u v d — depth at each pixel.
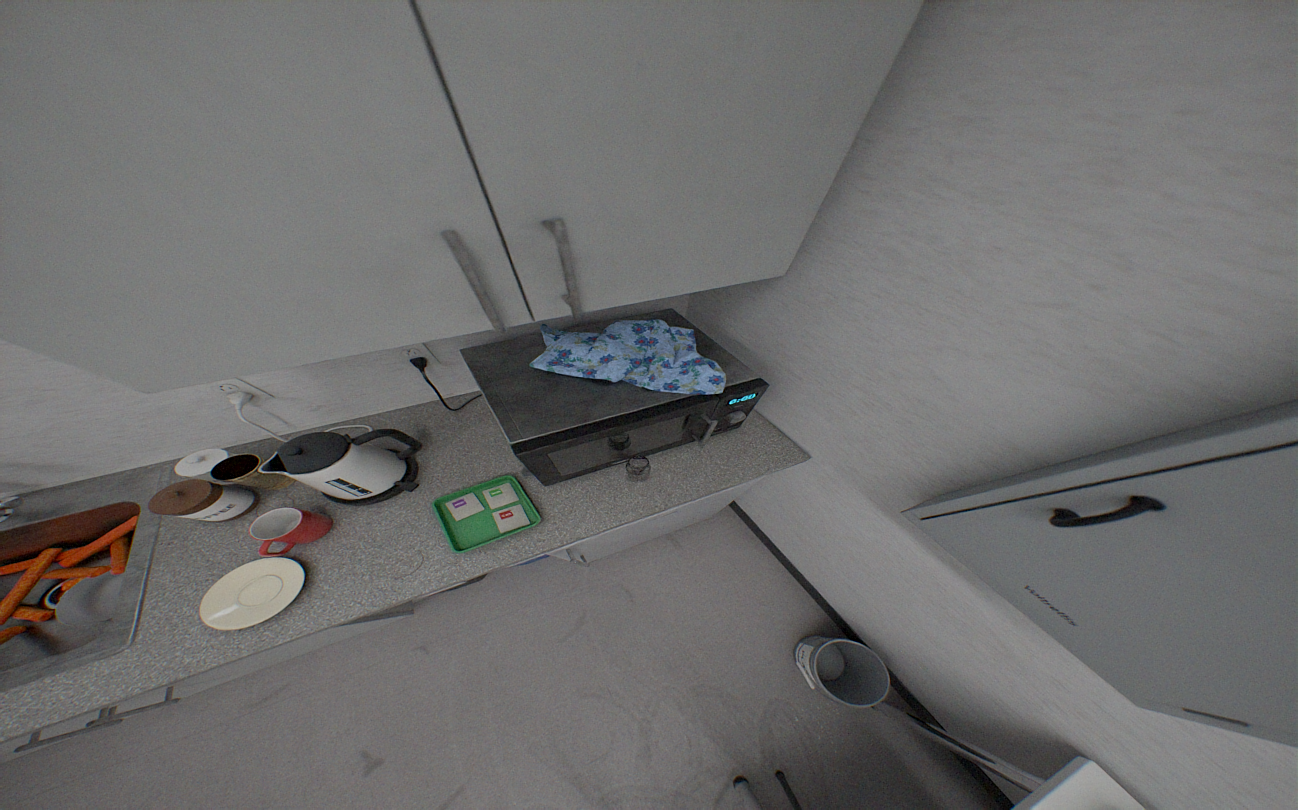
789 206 0.502
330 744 1.131
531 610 1.396
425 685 1.234
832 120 0.410
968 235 0.451
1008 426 0.526
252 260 0.333
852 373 0.712
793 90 0.366
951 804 1.076
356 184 0.309
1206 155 0.296
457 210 0.356
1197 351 0.351
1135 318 0.373
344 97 0.262
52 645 0.763
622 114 0.332
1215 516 0.323
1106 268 0.372
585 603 1.417
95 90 0.222
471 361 0.806
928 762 1.136
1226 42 0.268
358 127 0.278
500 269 0.431
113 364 0.372
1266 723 0.369
